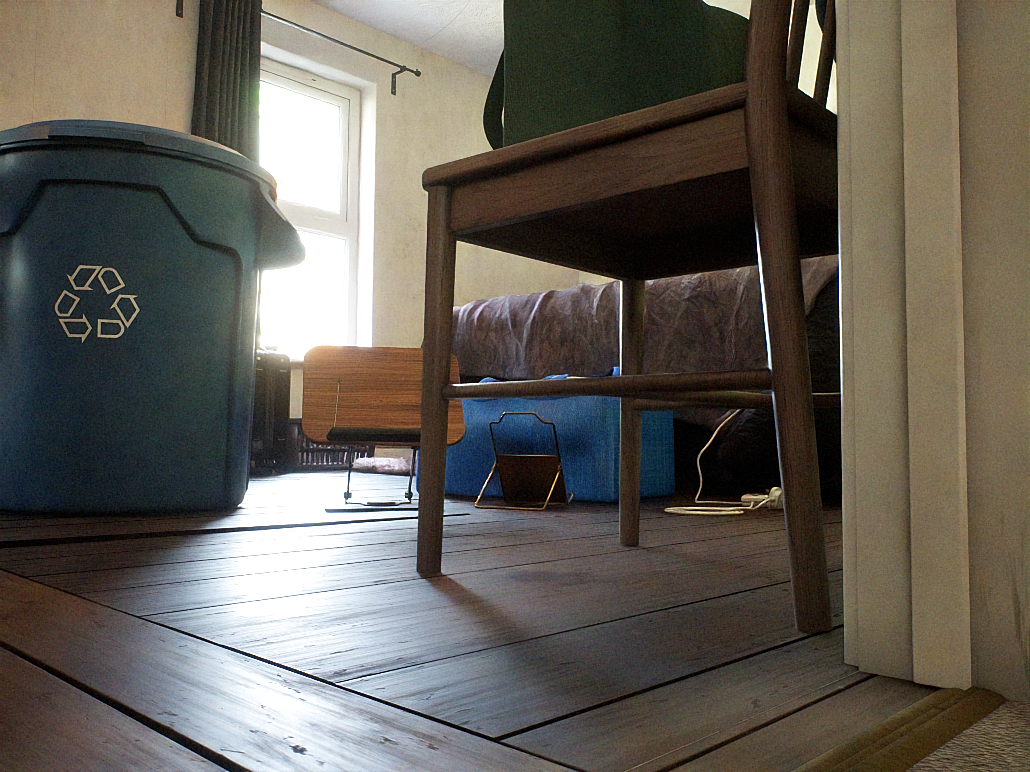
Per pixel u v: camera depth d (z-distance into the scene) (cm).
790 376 70.7
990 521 52.0
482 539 131.6
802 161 78.6
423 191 519.7
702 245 119.7
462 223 98.0
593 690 52.0
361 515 167.1
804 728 45.4
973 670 52.2
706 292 252.5
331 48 476.6
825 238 108.1
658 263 124.3
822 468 221.1
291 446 404.6
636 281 127.2
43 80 371.2
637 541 126.6
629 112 89.0
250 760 40.2
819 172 81.3
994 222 52.7
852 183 58.9
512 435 223.3
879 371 57.0
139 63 400.8
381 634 66.3
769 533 144.9
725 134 76.4
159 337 166.1
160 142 164.0
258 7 428.4
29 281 163.2
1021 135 51.9
